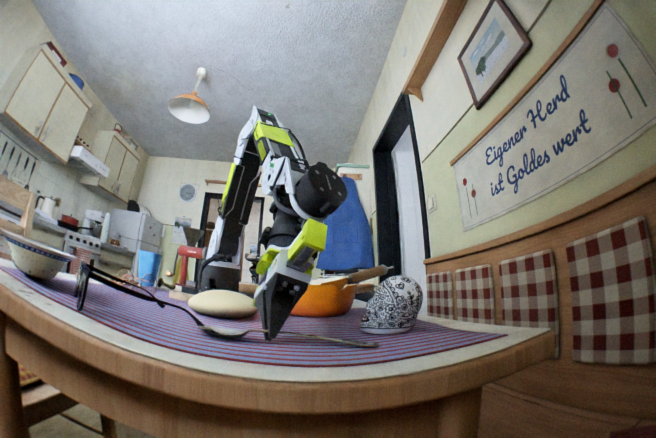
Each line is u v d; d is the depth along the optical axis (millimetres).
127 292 197
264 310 262
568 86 508
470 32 990
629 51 309
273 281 259
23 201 535
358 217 2368
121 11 1663
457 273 886
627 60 318
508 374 140
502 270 645
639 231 251
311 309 454
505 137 782
